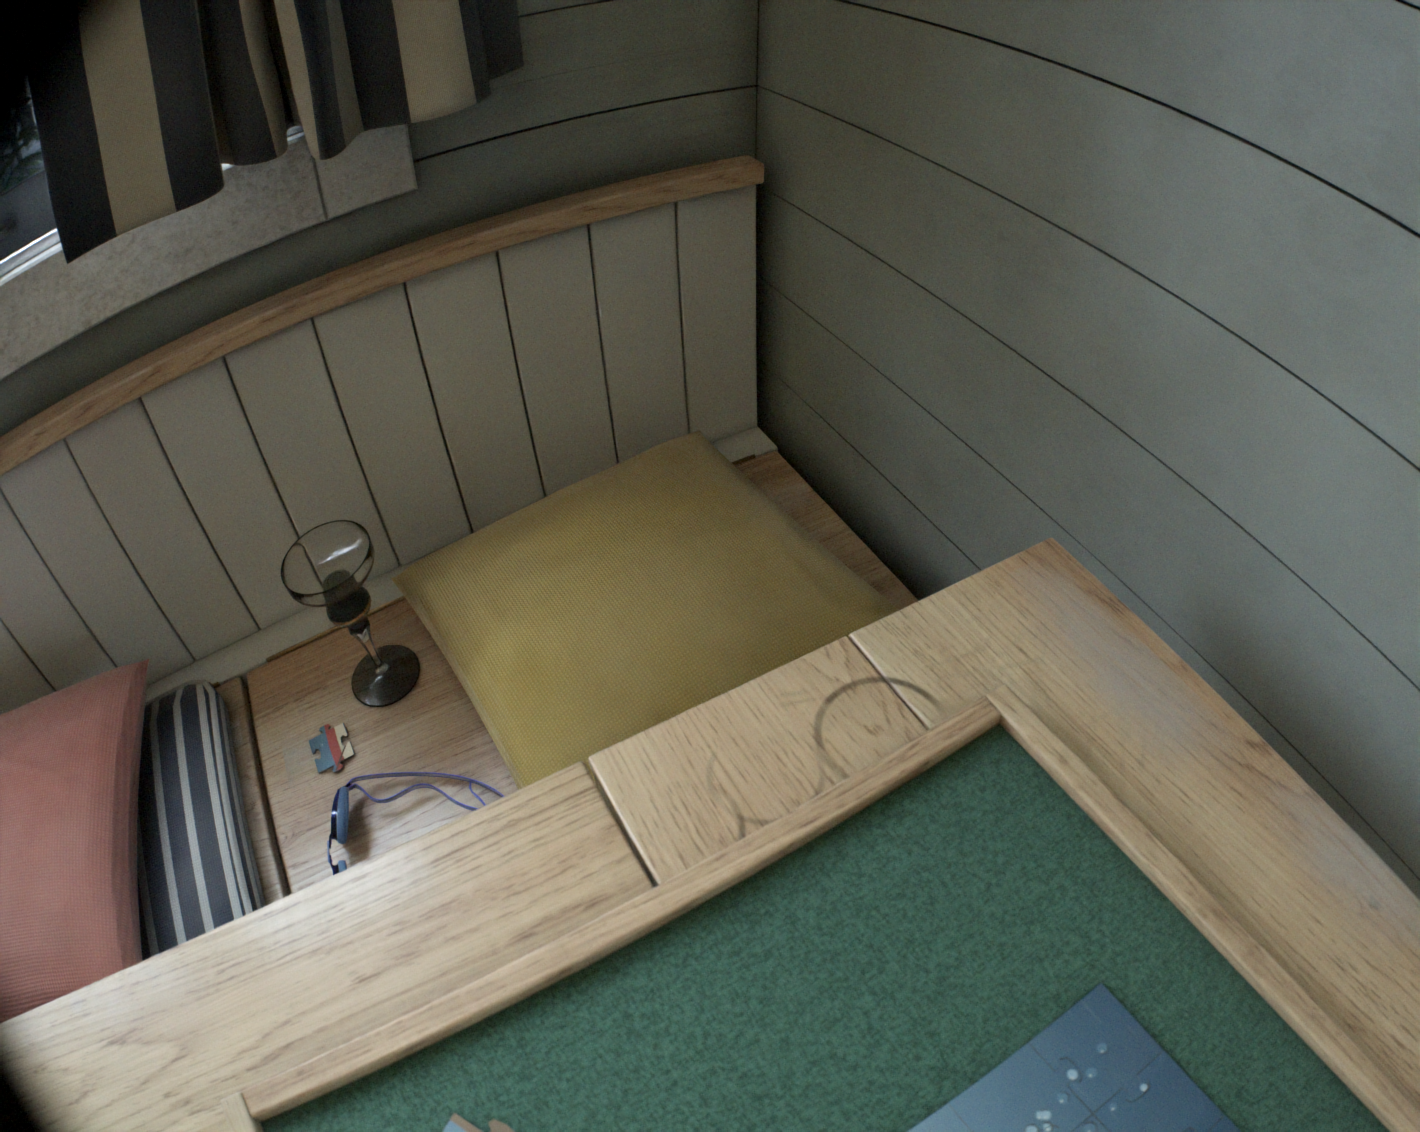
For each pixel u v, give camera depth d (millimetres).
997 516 785
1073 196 548
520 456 914
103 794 531
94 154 376
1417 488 414
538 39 647
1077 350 613
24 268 438
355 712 768
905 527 935
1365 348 410
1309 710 546
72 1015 269
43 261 448
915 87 624
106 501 607
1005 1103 307
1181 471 574
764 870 379
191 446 646
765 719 446
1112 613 512
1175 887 370
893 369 831
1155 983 346
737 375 1024
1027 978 348
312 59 417
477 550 799
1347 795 537
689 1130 294
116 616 679
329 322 672
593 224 779
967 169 622
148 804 609
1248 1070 314
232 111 461
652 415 989
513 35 591
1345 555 478
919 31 587
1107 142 500
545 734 673
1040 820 403
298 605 841
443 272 716
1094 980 347
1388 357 399
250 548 757
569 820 397
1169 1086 310
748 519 836
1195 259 487
